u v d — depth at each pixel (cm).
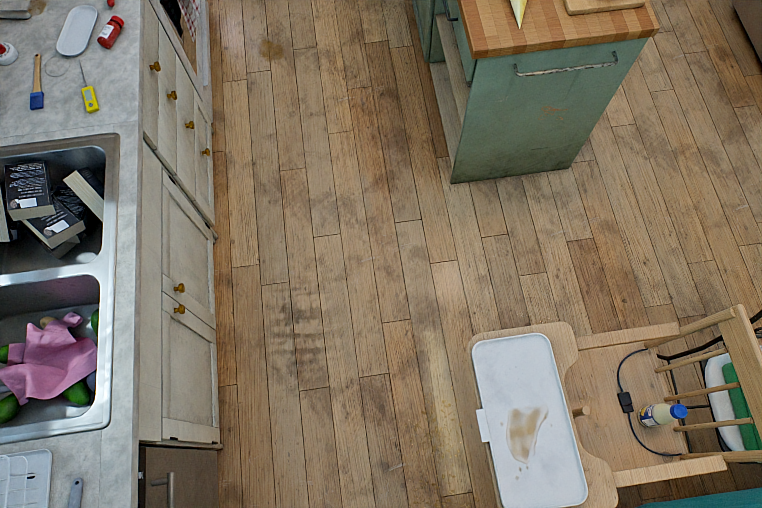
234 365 225.0
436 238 244.4
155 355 154.9
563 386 143.2
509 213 248.5
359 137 263.7
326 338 228.6
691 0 292.5
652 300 233.2
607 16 172.1
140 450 138.7
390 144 262.1
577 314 231.3
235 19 290.7
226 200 252.2
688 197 250.5
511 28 170.8
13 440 127.8
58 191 164.9
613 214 247.8
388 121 266.8
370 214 248.9
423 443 213.4
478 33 170.2
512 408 141.0
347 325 230.5
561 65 183.7
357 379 222.4
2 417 144.4
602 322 230.0
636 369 163.5
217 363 225.3
